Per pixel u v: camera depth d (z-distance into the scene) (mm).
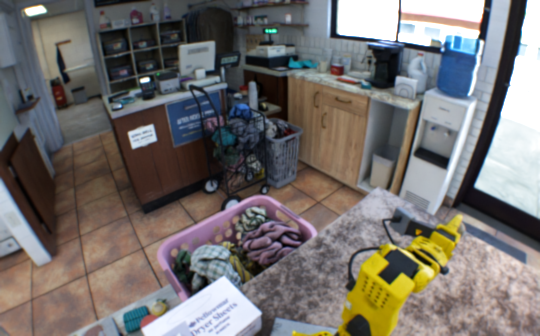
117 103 1495
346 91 1835
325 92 1996
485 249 499
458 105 1337
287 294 459
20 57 1713
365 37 2094
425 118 1545
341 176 2186
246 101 2331
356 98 1789
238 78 3779
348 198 2109
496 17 1176
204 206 2064
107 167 2634
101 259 1540
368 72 2036
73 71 4850
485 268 454
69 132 3679
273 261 787
